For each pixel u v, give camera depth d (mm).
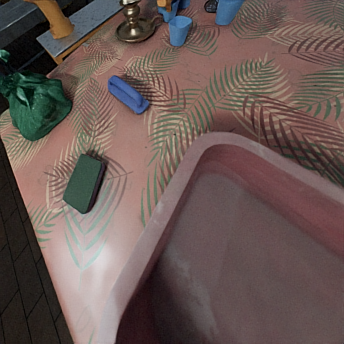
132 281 150
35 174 372
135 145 350
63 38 951
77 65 619
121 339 141
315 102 306
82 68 596
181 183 189
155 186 290
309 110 300
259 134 298
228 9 473
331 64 345
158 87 437
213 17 574
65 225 290
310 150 263
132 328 159
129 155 340
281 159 177
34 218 312
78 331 210
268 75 369
